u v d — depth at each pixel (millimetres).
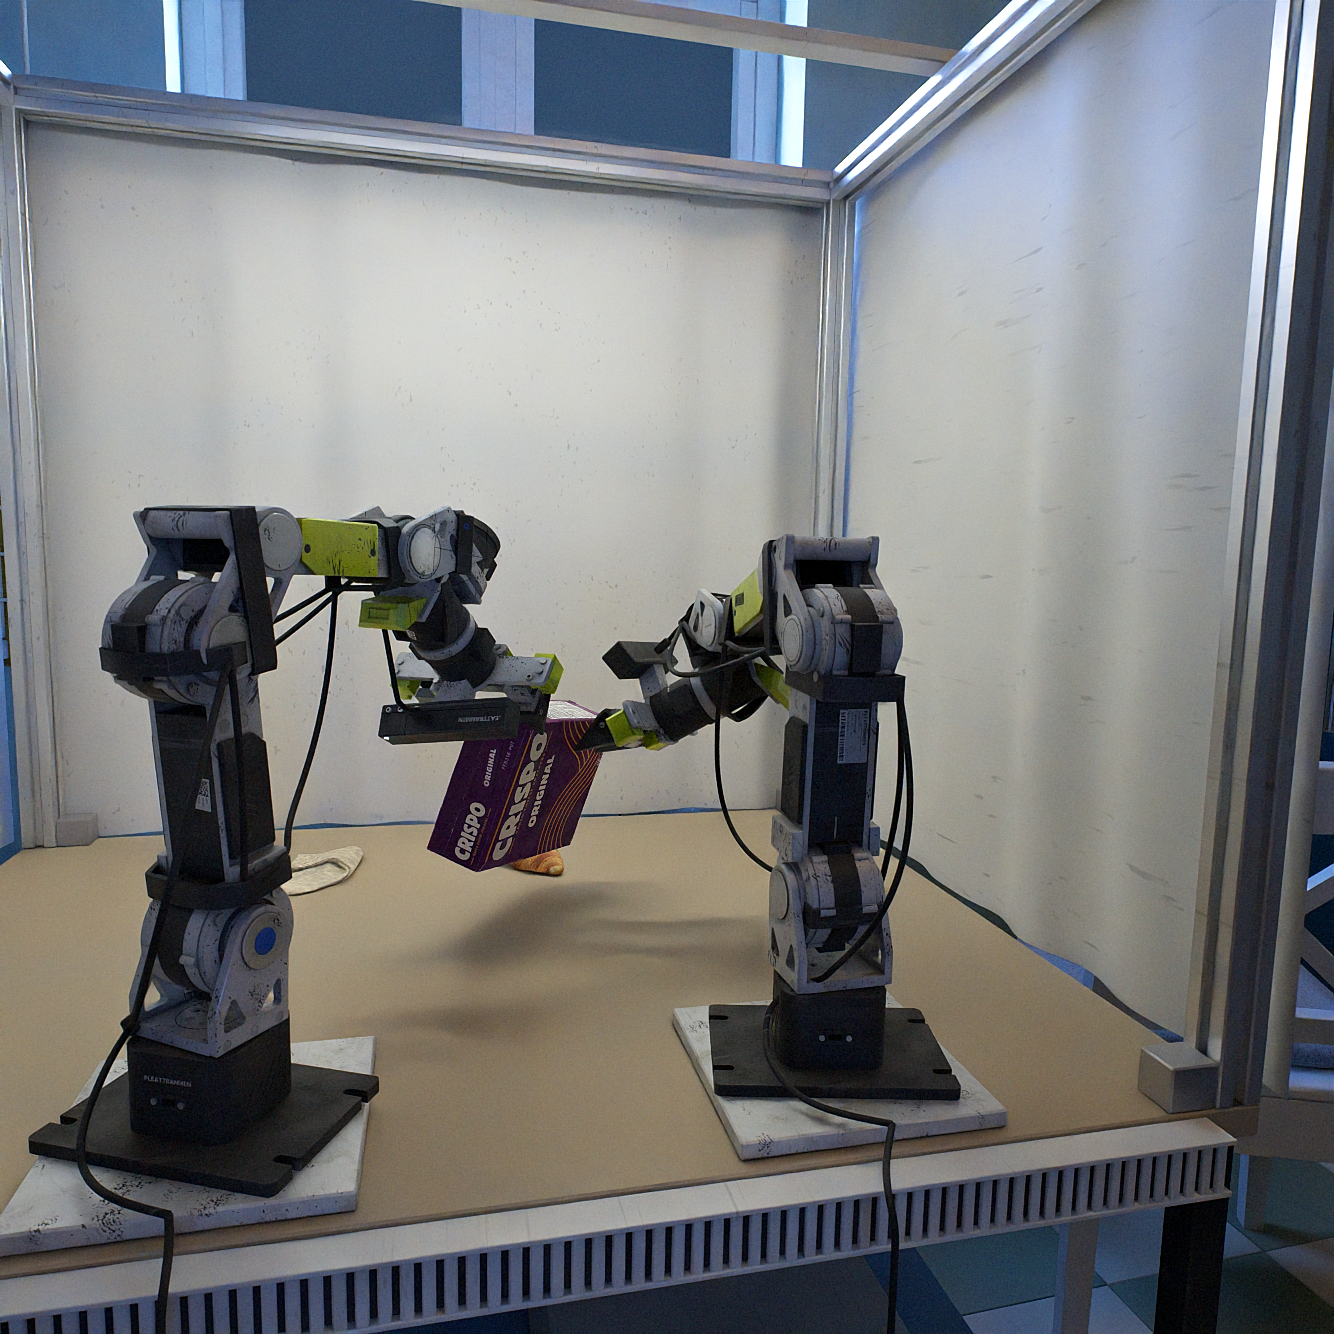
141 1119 639
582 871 1253
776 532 1533
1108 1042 838
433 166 1358
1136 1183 693
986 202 1134
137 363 1304
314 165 1330
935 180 1249
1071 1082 772
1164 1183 696
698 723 984
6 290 1219
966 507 1178
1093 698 967
